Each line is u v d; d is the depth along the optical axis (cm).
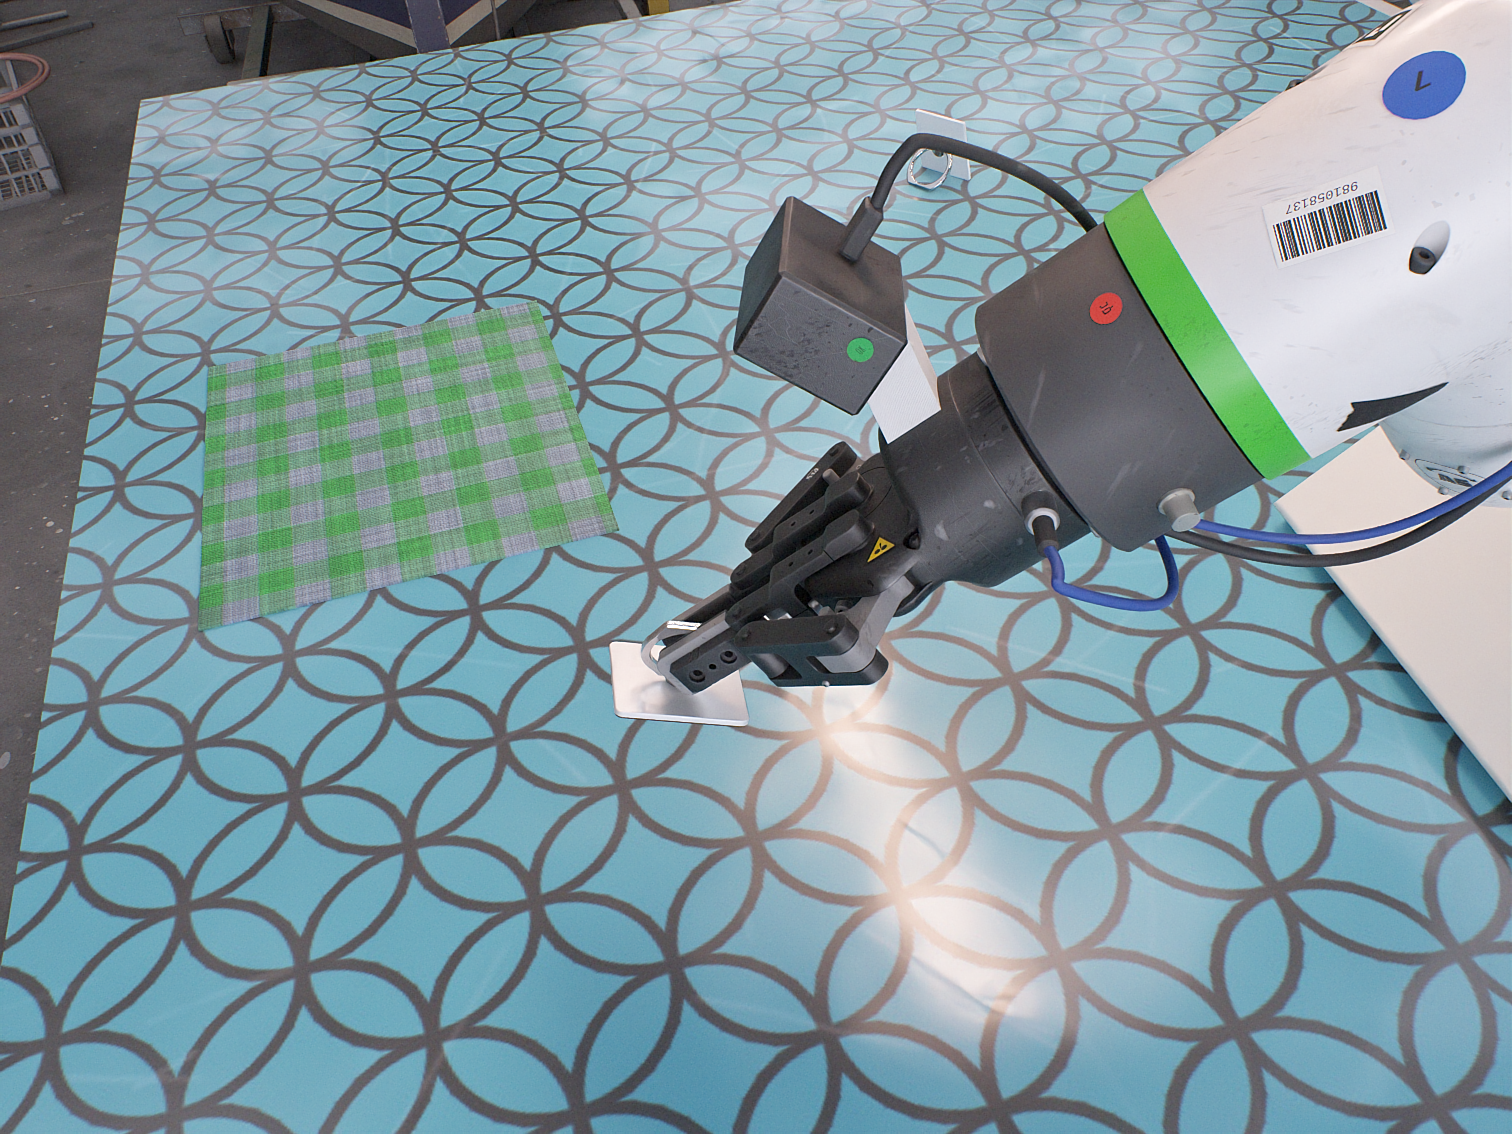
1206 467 40.0
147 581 79.7
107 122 388.3
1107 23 141.6
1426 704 65.8
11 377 278.9
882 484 48.2
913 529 44.5
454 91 138.7
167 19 459.9
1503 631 63.0
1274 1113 50.6
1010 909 58.3
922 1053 53.4
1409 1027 52.9
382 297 105.1
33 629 216.2
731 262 105.9
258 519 83.4
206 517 83.9
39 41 449.4
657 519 81.1
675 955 57.6
